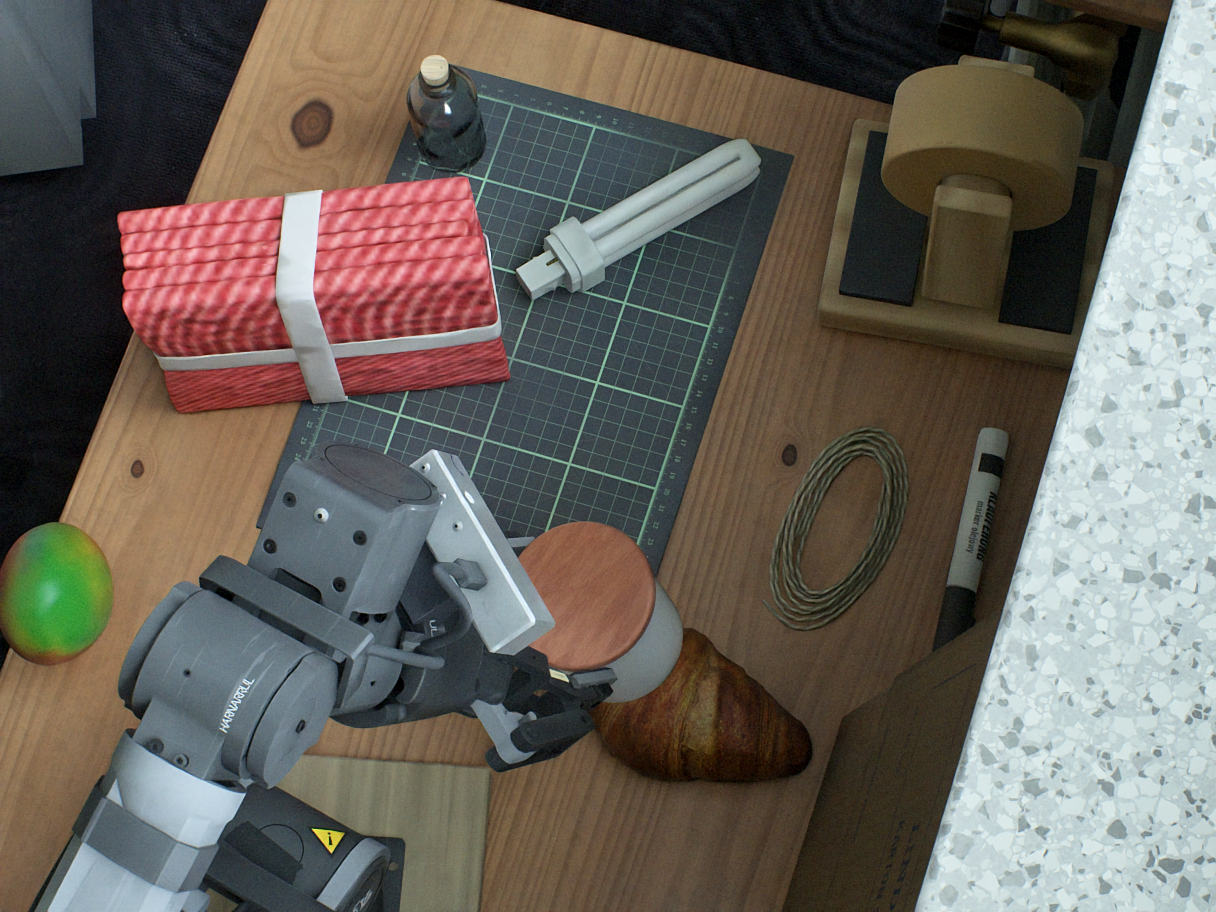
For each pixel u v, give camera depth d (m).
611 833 1.500
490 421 1.576
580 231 1.572
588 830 1.501
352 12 1.666
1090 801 0.990
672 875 1.491
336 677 1.145
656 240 1.606
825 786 1.485
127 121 2.485
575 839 1.500
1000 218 1.435
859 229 1.567
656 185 1.588
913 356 1.579
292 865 1.330
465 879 1.478
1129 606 1.012
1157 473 1.028
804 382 1.577
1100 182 1.576
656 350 1.585
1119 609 1.012
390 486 1.178
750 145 1.601
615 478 1.561
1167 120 1.073
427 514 1.177
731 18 2.490
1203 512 1.022
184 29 2.512
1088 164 1.580
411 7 1.665
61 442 2.389
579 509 1.556
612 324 1.591
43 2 2.298
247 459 1.578
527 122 1.634
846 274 1.559
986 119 1.416
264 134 1.643
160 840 1.111
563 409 1.576
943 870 0.984
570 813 1.505
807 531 1.547
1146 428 1.033
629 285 1.598
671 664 1.416
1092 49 1.675
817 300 1.593
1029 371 1.573
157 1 2.523
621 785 1.508
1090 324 1.048
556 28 1.656
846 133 1.626
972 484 1.539
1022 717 1.001
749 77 1.640
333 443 1.198
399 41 1.658
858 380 1.576
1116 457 1.030
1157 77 1.080
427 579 1.216
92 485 1.577
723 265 1.599
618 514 1.554
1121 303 1.050
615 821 1.502
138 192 2.462
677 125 1.629
